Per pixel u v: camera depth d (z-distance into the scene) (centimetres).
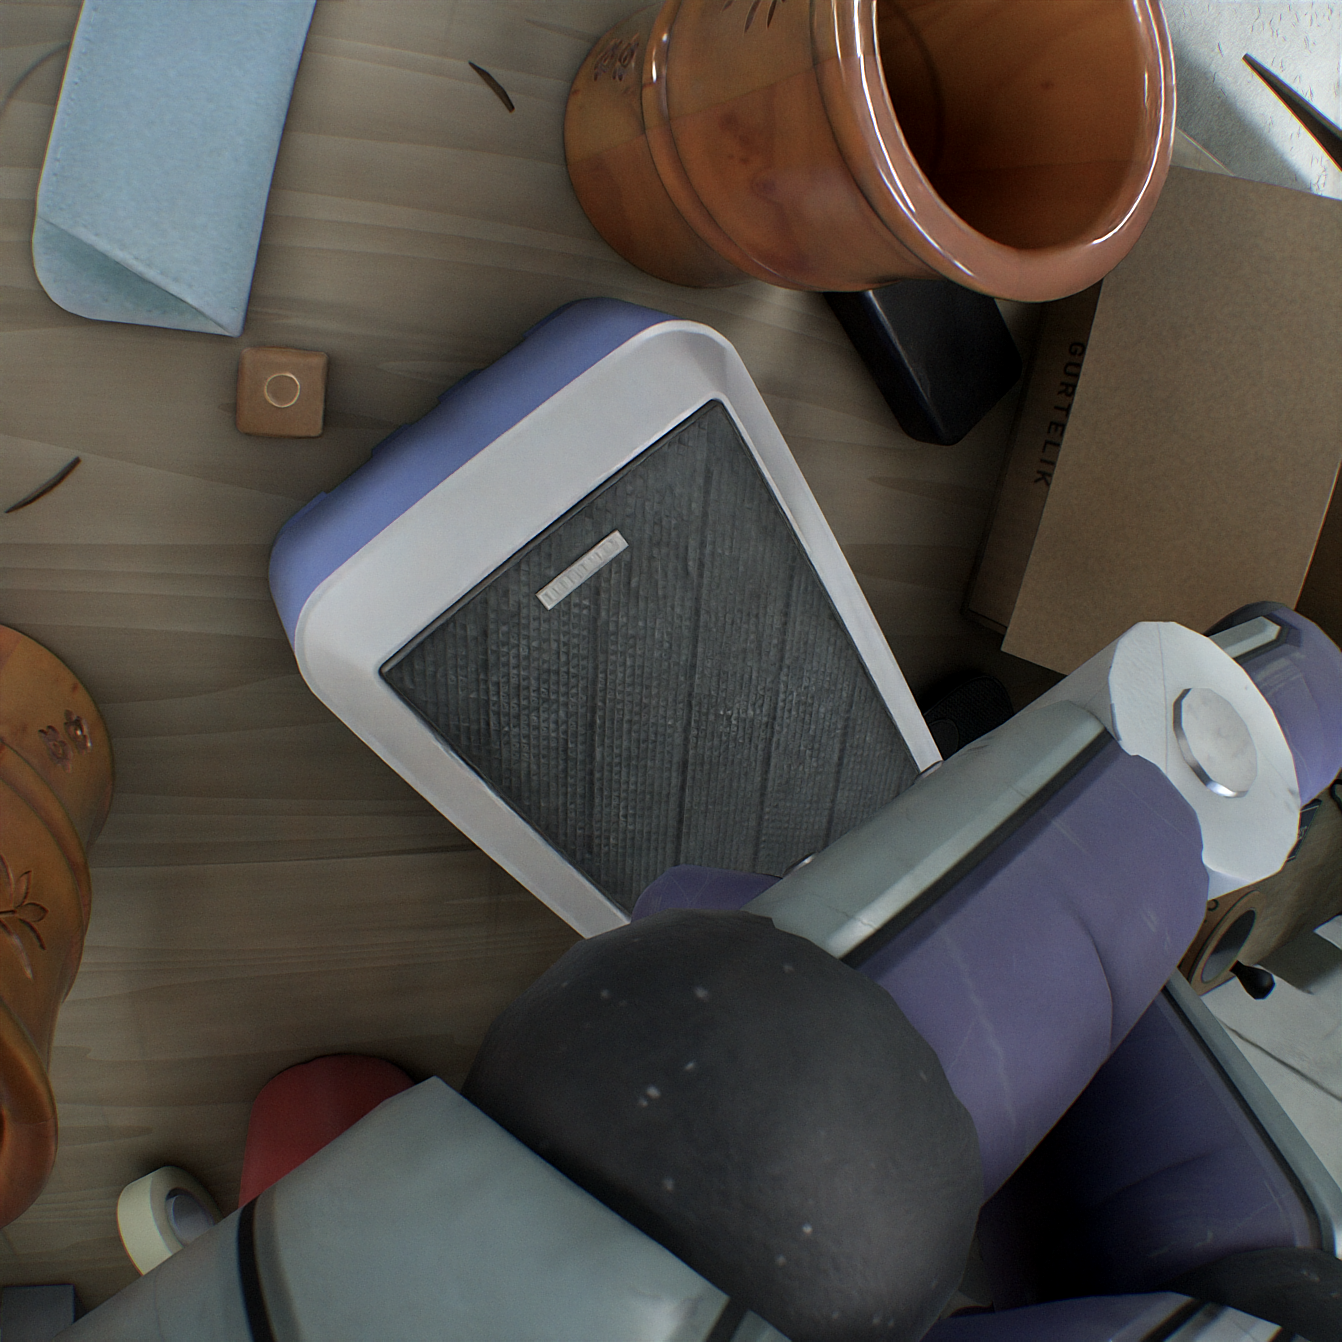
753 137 15.5
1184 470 26.0
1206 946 62.5
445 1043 34.5
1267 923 84.8
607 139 20.9
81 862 18.1
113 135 16.7
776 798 24.9
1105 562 28.1
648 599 20.3
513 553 18.4
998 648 41.0
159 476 21.5
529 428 19.2
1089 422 27.7
